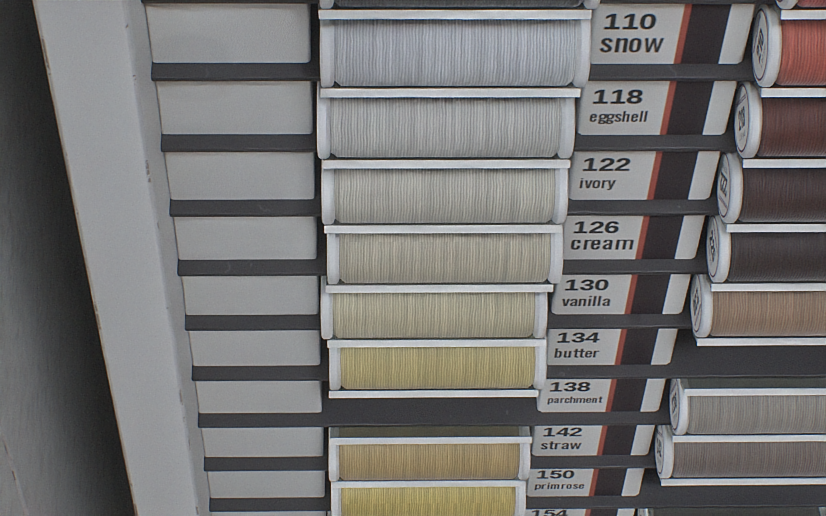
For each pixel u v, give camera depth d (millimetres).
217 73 387
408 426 498
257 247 439
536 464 518
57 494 534
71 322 561
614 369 482
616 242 441
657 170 419
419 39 373
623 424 500
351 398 501
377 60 373
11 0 465
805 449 504
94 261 411
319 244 446
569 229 436
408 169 410
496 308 447
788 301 449
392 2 360
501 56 374
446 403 501
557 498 537
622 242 441
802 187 412
